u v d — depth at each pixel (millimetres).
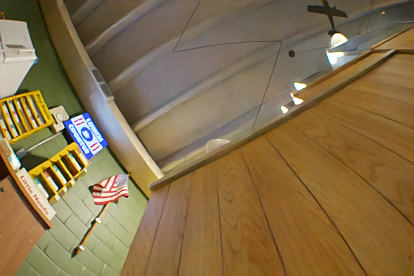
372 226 165
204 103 3009
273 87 2918
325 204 256
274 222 291
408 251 93
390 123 281
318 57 2719
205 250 312
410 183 158
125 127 2620
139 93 2939
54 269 890
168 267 307
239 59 2767
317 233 221
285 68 2809
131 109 3025
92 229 1531
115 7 2408
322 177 311
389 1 2021
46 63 1823
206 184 538
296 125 547
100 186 2048
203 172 619
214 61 2788
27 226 621
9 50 724
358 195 224
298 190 323
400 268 86
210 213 409
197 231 373
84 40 2571
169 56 2752
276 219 294
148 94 2948
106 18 2467
